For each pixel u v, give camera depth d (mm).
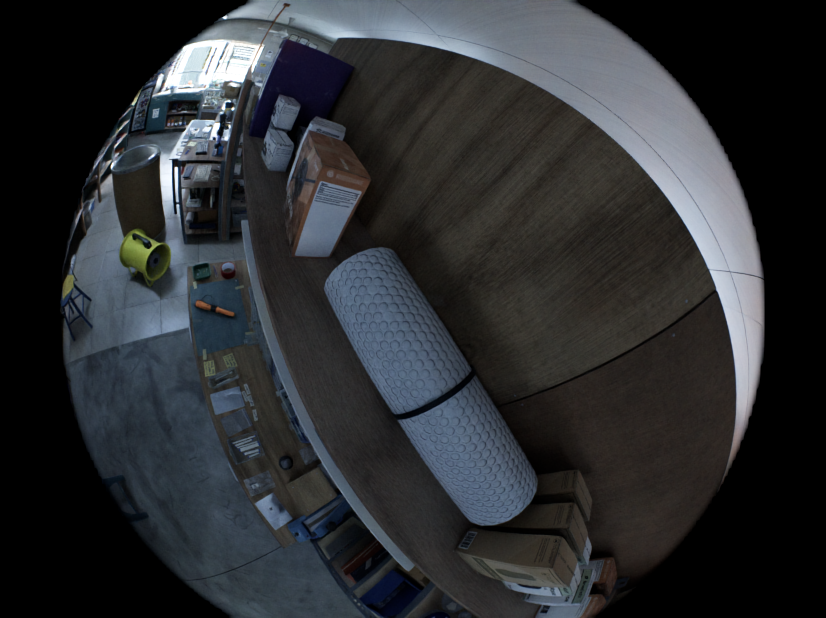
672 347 133
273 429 761
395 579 514
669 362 136
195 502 624
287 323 224
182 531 405
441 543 169
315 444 380
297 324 231
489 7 278
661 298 139
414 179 326
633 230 149
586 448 216
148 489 404
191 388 1028
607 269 180
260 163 333
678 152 257
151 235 1097
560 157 180
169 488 543
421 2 400
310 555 851
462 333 330
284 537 500
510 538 146
